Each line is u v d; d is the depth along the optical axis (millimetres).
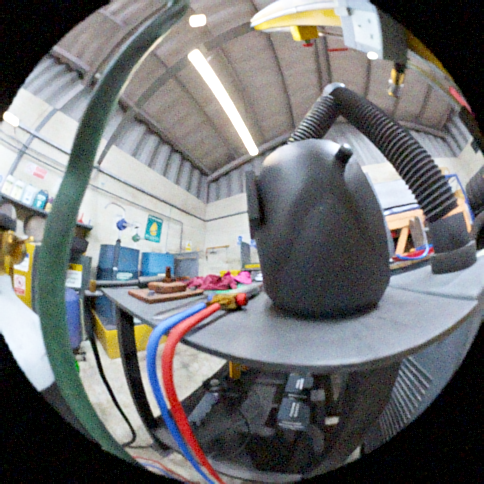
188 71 1896
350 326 93
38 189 708
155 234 2710
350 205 130
